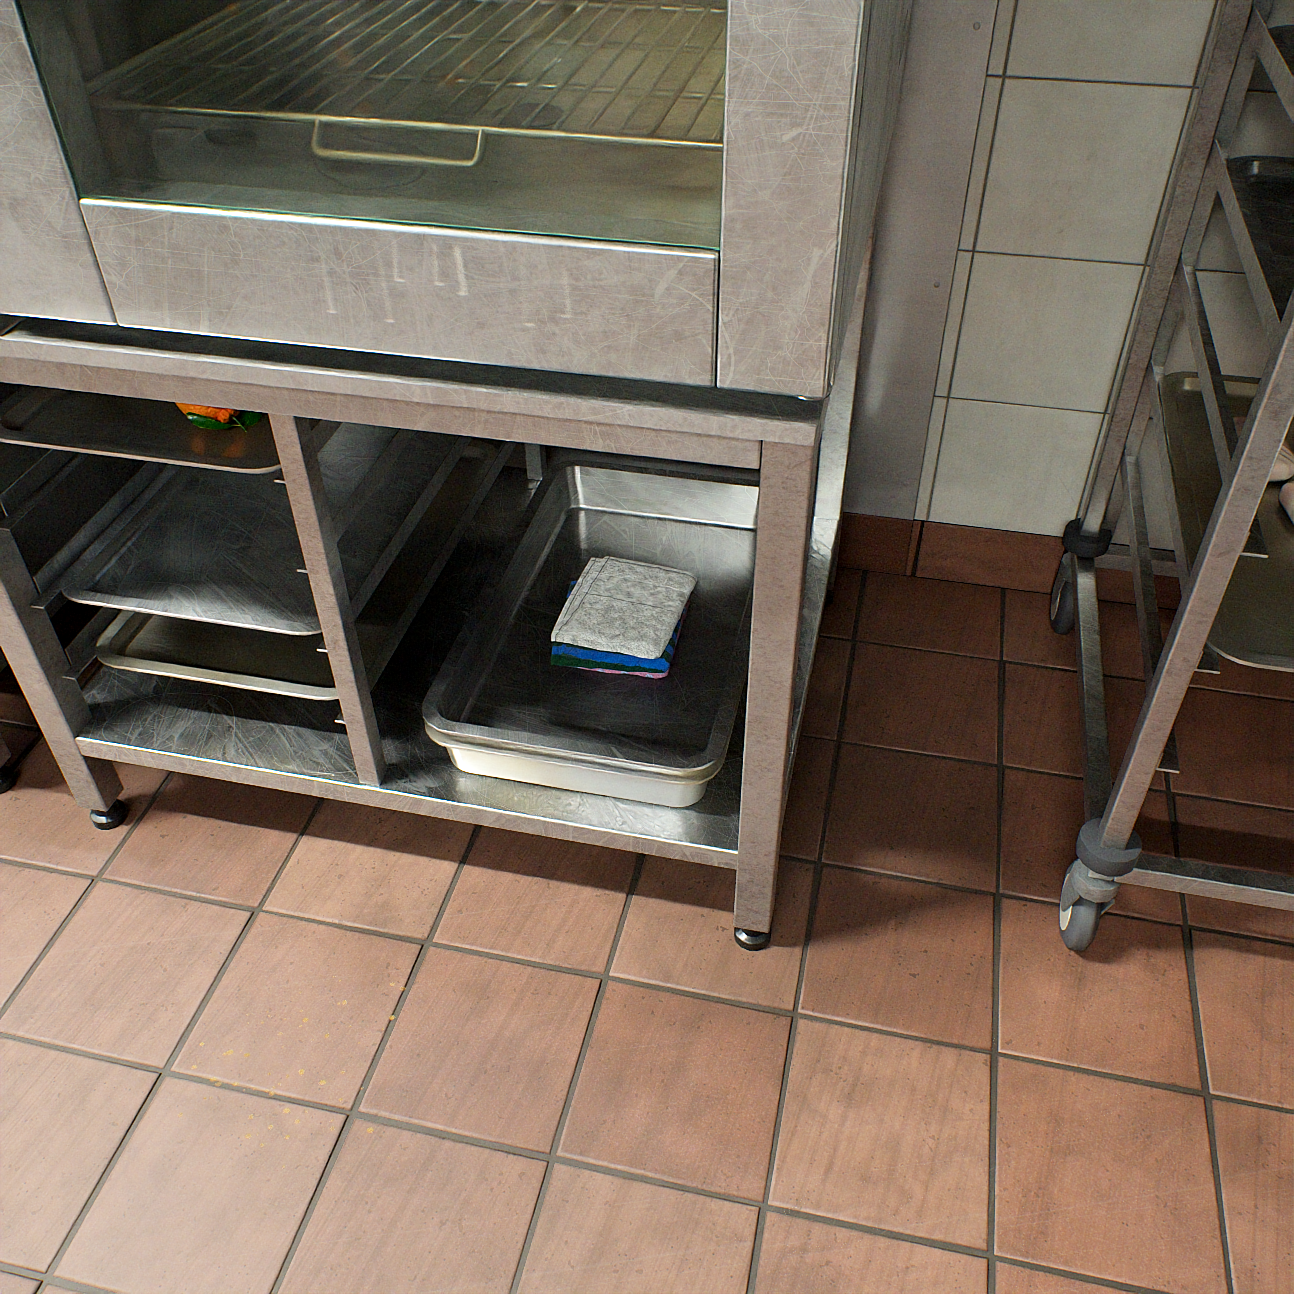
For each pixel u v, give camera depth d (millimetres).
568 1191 1133
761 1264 1083
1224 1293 1061
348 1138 1175
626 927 1356
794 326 769
